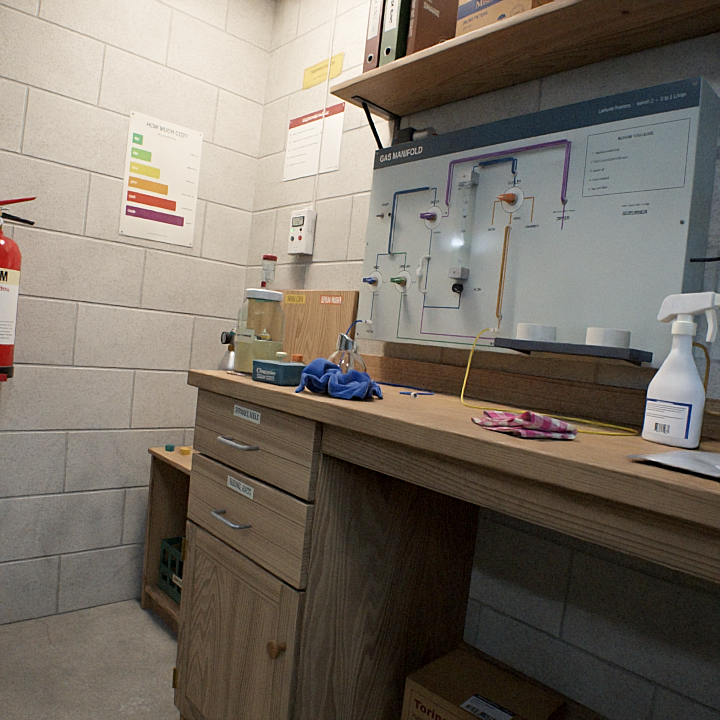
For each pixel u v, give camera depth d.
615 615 1.103
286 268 1.971
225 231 2.089
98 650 1.654
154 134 1.869
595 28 1.050
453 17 1.398
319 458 1.005
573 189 1.092
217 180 2.044
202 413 1.284
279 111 2.052
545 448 0.675
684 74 1.046
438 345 1.323
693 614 0.999
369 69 1.401
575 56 1.161
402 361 1.532
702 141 0.945
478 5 1.190
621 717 1.080
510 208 1.195
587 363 1.172
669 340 0.953
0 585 1.698
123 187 1.823
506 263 1.198
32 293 1.680
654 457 0.625
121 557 1.953
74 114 1.698
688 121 0.939
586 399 1.154
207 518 1.249
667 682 1.023
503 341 1.080
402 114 1.575
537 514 0.694
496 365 1.335
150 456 1.988
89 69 1.710
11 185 1.608
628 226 1.011
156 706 1.437
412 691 1.142
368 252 1.510
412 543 1.194
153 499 1.919
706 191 0.980
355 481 1.064
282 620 1.032
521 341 1.051
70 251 1.740
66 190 1.711
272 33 2.116
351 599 1.090
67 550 1.827
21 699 1.386
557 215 1.115
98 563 1.900
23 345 1.679
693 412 0.800
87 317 1.796
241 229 2.132
